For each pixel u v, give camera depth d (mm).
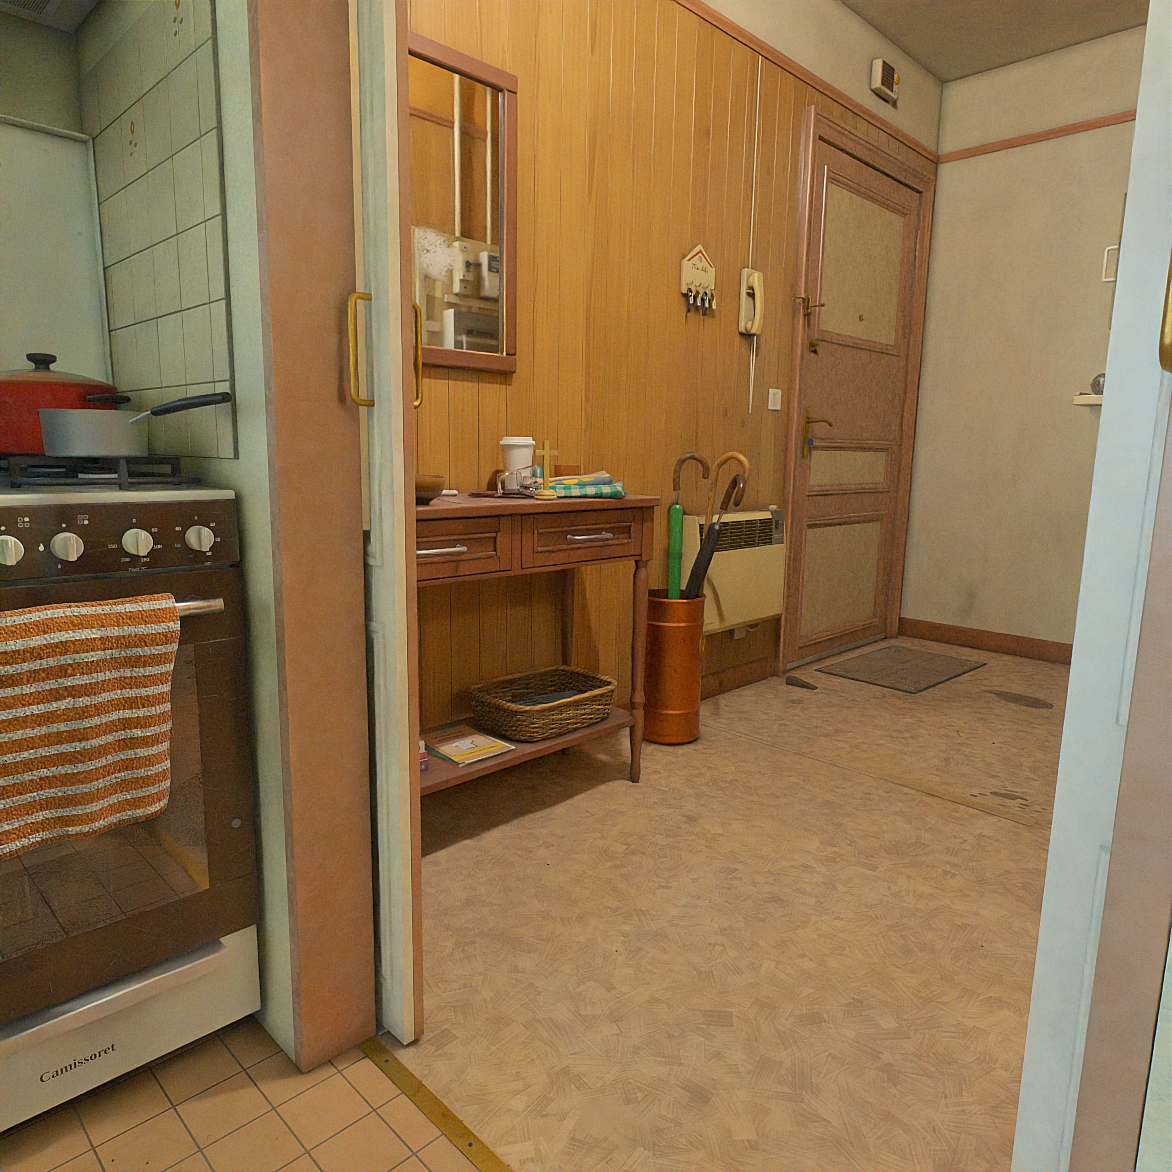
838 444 3544
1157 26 485
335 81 1056
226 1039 1284
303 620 1121
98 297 1475
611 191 2410
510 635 2356
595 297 2420
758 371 3054
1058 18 3217
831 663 3634
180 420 1272
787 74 2943
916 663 3639
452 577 1747
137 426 1147
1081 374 3532
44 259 1413
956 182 3808
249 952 1254
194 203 1150
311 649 1135
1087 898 561
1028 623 3785
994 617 3889
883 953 1536
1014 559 3799
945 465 3976
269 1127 1121
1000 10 3167
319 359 1089
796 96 2999
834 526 3639
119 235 1383
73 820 975
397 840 1216
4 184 1364
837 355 3450
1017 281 3670
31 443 1235
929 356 3976
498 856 1872
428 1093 1182
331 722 1172
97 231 1443
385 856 1236
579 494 2036
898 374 3866
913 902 1712
